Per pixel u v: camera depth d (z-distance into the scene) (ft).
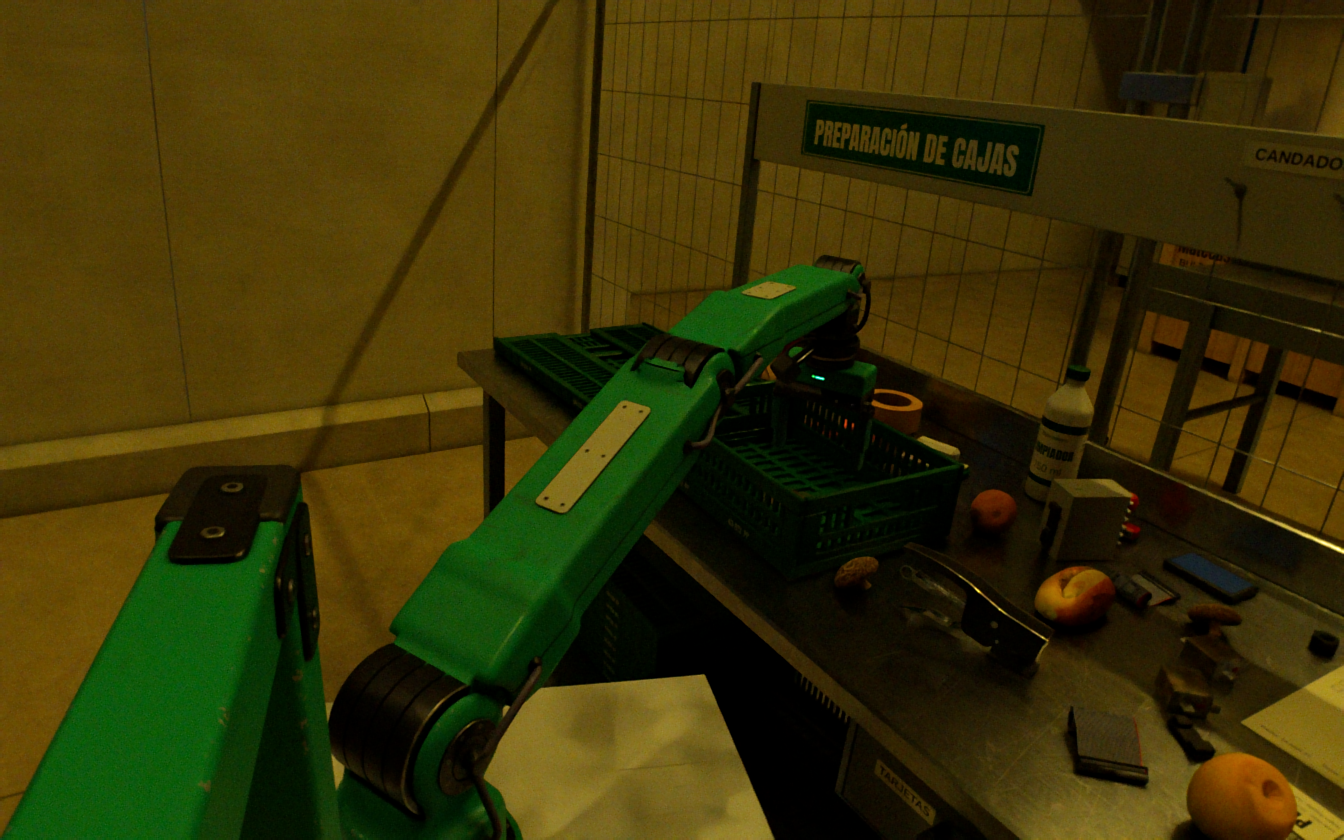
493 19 9.961
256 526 0.674
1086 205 4.449
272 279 9.701
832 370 3.288
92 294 8.772
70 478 9.002
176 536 0.642
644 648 5.612
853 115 5.803
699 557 3.815
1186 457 13.008
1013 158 4.788
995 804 2.540
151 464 9.409
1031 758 2.736
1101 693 3.073
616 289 12.164
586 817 2.457
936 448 4.799
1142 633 3.457
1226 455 13.217
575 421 2.202
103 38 8.042
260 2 8.648
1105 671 3.200
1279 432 14.464
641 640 5.629
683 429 2.160
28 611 7.361
